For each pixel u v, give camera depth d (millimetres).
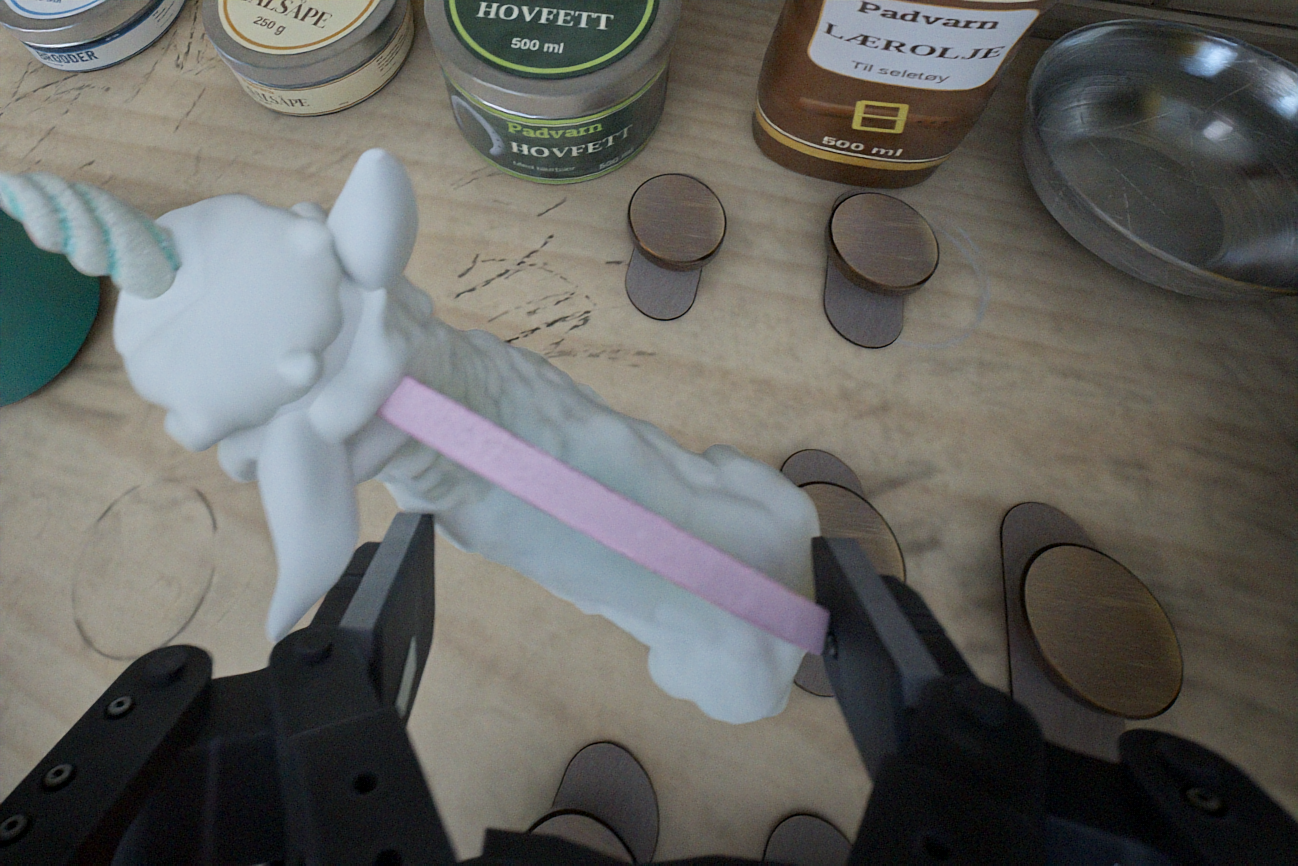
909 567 243
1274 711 214
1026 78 351
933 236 283
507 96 292
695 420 277
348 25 361
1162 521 244
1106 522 245
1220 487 248
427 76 392
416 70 395
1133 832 81
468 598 251
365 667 101
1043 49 360
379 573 124
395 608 117
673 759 222
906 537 248
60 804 81
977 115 282
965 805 73
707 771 219
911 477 259
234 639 251
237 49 359
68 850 76
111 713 93
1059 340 280
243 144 377
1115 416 263
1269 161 296
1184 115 316
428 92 385
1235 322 278
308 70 351
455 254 328
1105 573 217
